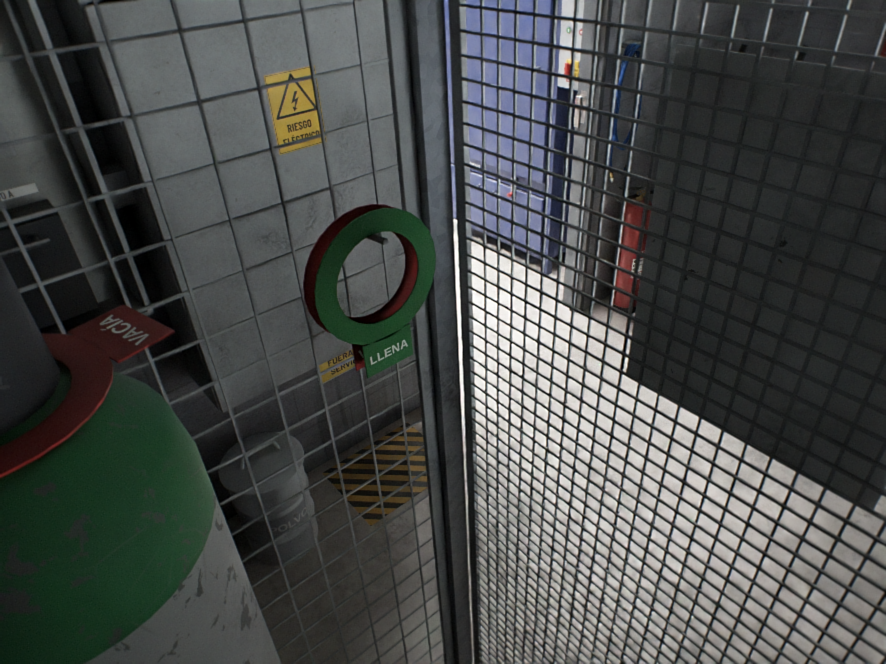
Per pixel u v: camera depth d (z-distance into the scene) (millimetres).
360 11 1472
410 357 2444
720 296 575
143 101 1254
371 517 2157
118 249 1466
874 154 434
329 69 1482
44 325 1401
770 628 684
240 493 813
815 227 478
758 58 461
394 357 775
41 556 377
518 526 1044
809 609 1824
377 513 2170
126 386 473
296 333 1748
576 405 2577
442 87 723
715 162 526
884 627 1772
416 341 905
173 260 1431
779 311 526
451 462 1066
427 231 724
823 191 470
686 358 634
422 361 928
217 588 512
